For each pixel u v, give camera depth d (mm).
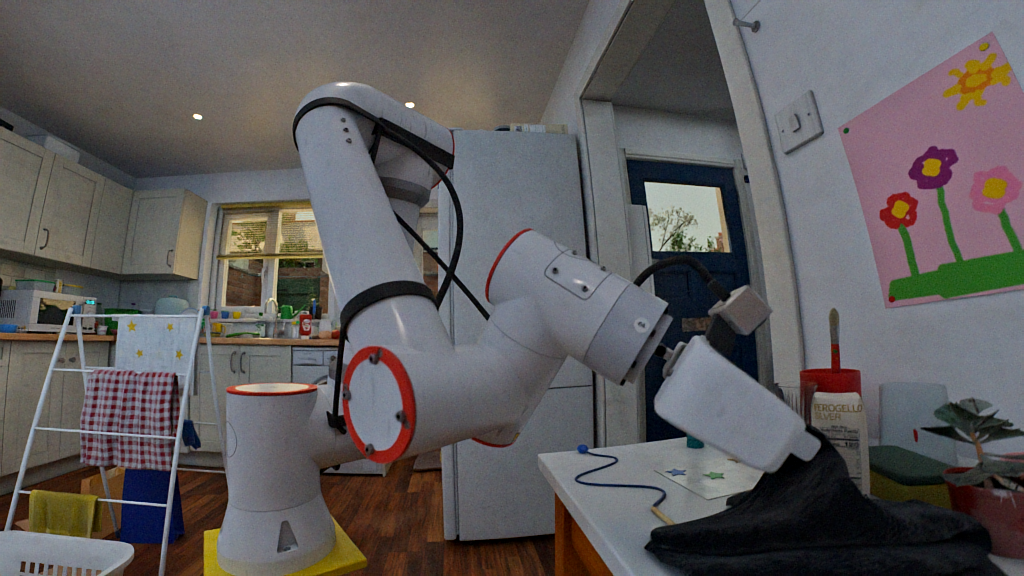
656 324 272
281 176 3108
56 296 1896
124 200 2551
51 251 1948
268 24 1560
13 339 1522
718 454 455
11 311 1719
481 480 1474
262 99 2128
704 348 202
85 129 2153
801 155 575
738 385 183
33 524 884
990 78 303
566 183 1709
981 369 324
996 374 310
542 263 305
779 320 622
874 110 438
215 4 1401
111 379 1071
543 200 1685
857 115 465
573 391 1564
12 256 1825
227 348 2304
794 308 590
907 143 399
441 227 1626
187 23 1474
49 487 1609
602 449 534
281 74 1926
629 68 1478
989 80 304
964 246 341
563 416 1544
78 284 2408
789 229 613
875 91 434
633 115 2367
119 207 2503
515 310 311
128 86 1820
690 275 2223
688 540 229
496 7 1577
